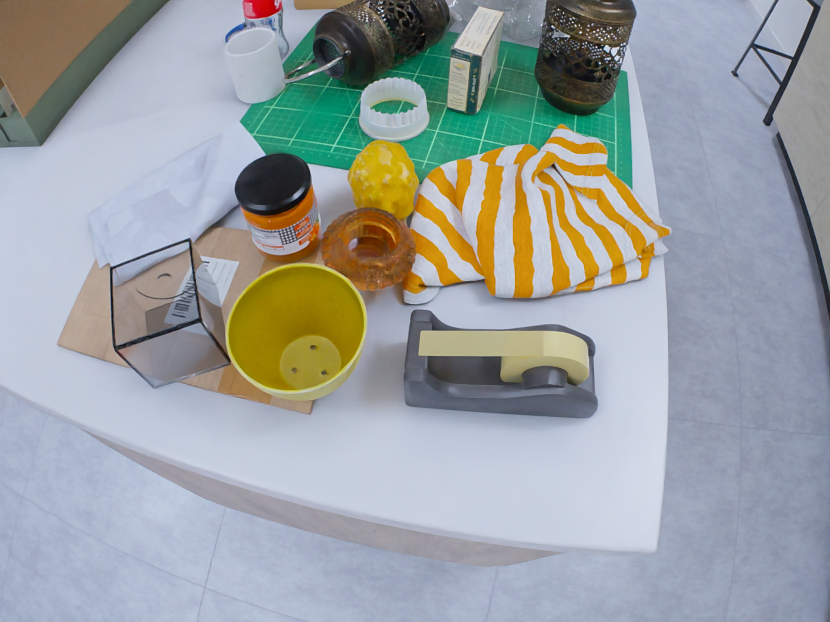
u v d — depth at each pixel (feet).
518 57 2.090
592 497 1.214
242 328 1.258
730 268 4.468
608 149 1.800
